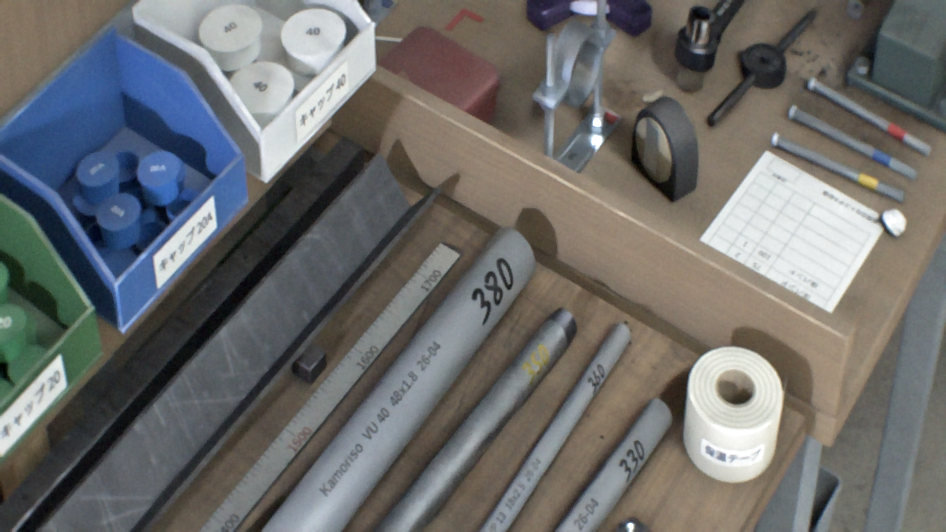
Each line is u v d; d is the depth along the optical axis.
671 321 1.517
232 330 1.459
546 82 1.567
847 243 1.588
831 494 2.199
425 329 1.439
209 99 1.312
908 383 2.010
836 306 1.535
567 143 1.682
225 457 1.410
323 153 1.783
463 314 1.450
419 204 1.576
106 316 1.215
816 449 1.553
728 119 1.709
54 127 1.279
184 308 1.487
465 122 1.576
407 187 1.629
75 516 1.330
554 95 1.568
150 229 1.261
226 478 1.395
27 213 1.173
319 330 1.452
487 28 1.810
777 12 1.829
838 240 1.591
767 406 1.373
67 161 1.306
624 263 1.521
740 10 1.831
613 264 1.531
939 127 1.694
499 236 1.512
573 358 1.482
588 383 1.438
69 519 1.326
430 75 1.674
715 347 1.497
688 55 1.707
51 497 1.356
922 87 1.691
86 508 1.338
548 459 1.389
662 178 1.621
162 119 1.319
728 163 1.665
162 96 1.304
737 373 1.399
